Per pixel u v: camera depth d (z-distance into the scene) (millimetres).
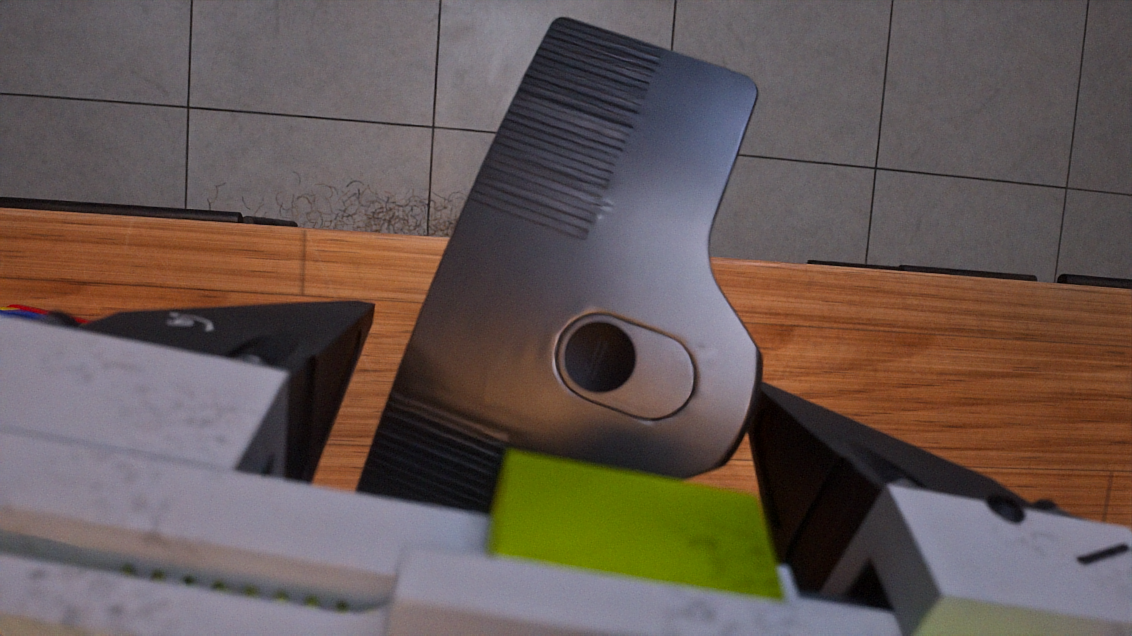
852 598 109
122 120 1196
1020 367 446
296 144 1233
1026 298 442
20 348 90
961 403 444
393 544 77
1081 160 1403
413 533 79
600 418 147
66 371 89
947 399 443
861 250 1370
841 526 119
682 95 163
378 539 78
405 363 151
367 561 75
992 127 1373
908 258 1383
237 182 1229
